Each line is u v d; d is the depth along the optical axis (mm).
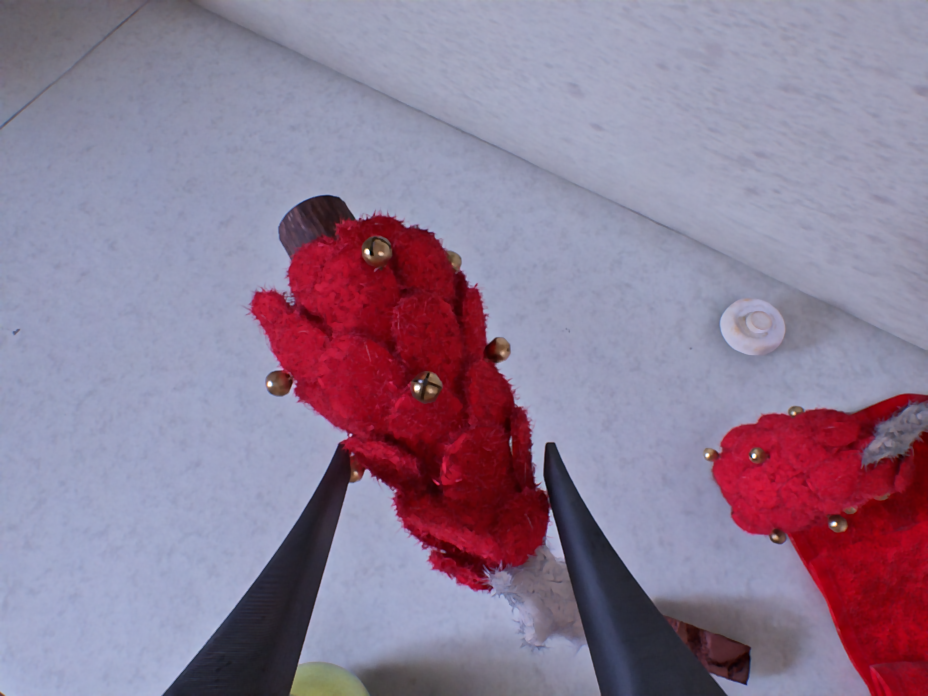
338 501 178
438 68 511
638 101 431
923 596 404
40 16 610
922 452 441
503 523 175
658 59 395
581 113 469
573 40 417
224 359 468
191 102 570
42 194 526
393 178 539
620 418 456
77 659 386
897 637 397
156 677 383
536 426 452
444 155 550
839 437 304
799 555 417
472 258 508
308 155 547
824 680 389
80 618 395
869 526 424
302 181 536
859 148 373
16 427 444
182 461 437
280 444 443
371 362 184
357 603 402
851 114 358
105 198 525
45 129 553
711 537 423
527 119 506
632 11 377
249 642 115
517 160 550
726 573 414
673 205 499
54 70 582
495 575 184
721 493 435
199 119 562
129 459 437
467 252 510
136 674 383
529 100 486
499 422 197
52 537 415
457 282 224
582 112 467
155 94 573
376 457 186
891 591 404
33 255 501
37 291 488
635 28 385
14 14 611
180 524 419
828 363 477
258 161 543
